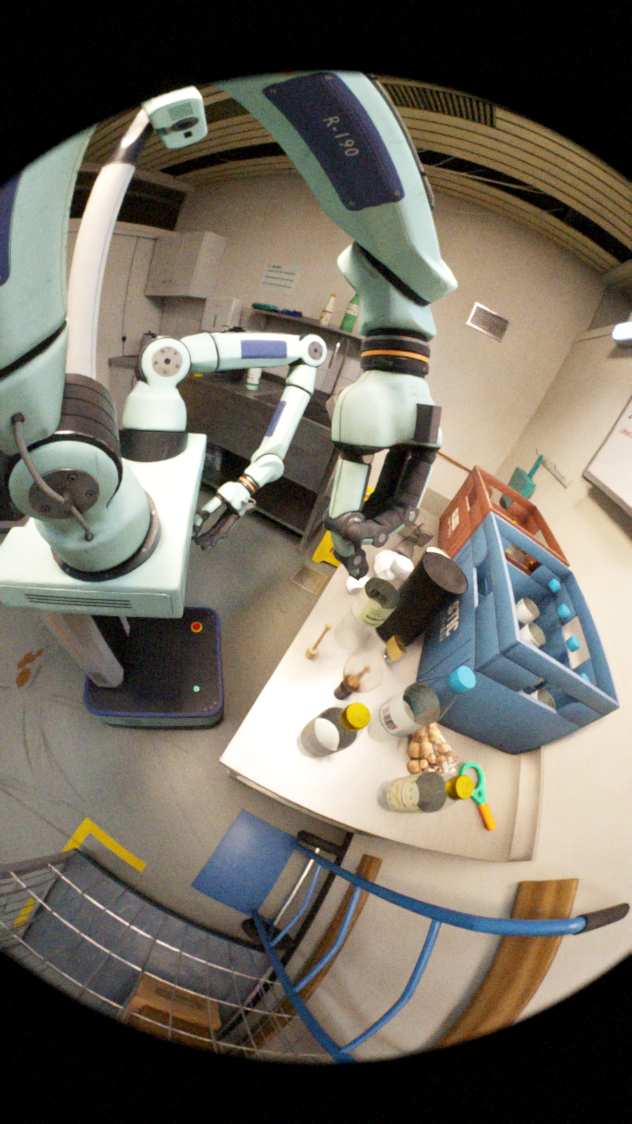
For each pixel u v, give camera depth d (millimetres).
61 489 176
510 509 923
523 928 91
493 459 1611
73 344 236
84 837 545
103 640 691
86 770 740
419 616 493
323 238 1100
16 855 303
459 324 1209
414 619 503
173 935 332
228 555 1788
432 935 162
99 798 689
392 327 166
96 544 255
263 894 629
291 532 2141
